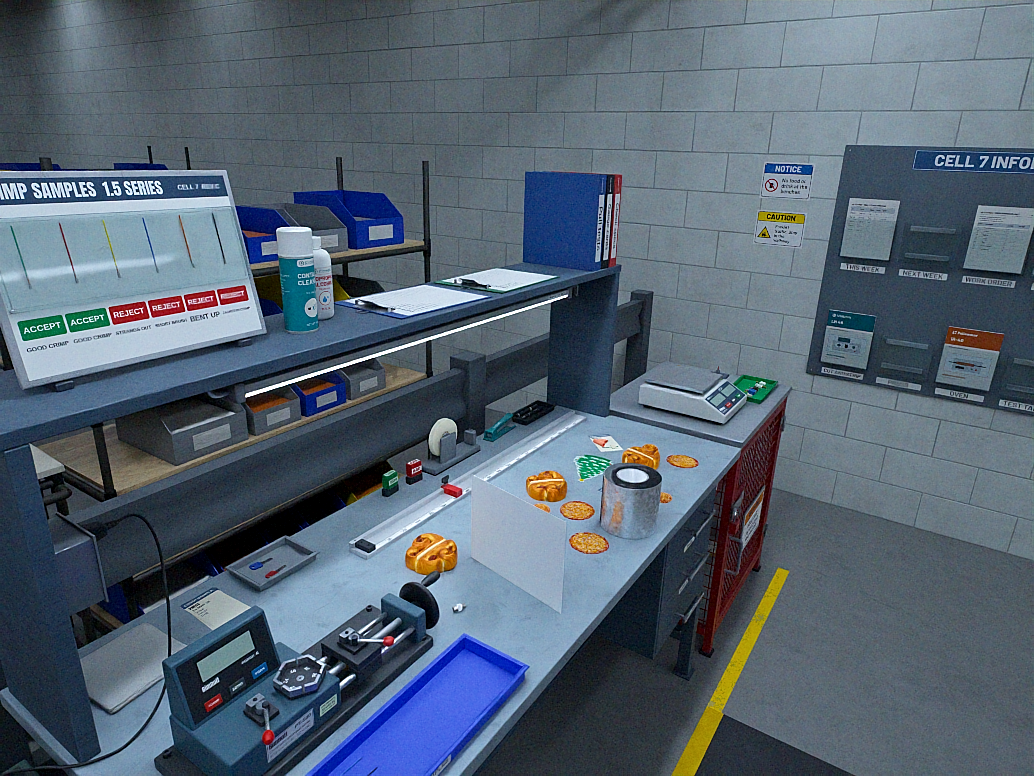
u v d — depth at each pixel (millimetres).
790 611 2803
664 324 3964
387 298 1619
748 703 2323
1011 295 2991
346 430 2010
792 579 3017
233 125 5672
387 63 4601
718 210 3619
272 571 1470
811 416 3627
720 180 3573
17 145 7955
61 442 2394
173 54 5875
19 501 864
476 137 4356
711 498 2148
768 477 2892
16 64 7466
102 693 1131
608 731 2192
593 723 2221
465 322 1631
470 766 1037
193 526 1643
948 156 2988
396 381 3126
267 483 1817
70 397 951
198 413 2446
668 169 3712
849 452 3565
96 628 2389
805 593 2922
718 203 3610
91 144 7021
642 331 3780
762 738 2173
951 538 3389
